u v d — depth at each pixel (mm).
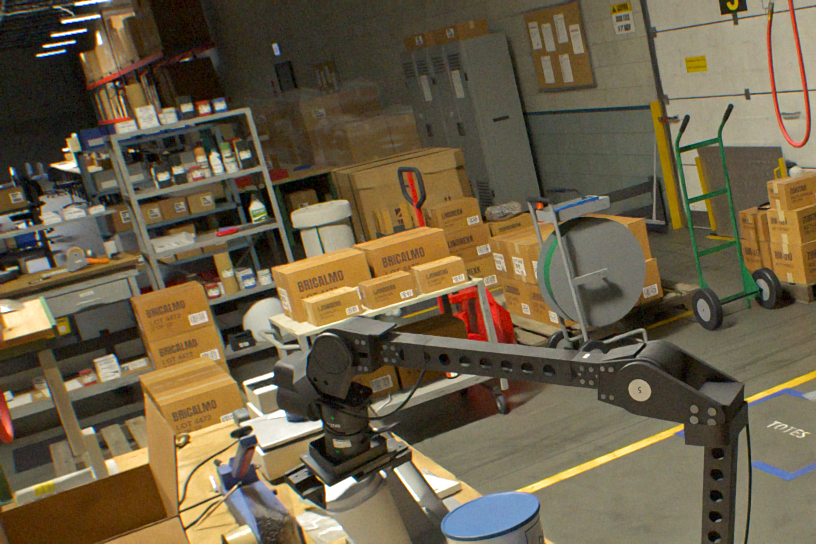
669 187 9691
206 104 7577
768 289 6732
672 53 9119
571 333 6493
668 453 4924
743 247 7148
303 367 1410
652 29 9260
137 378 7453
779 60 7990
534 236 7145
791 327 6362
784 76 7998
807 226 6670
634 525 4299
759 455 4711
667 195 9694
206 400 6005
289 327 5447
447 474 2694
